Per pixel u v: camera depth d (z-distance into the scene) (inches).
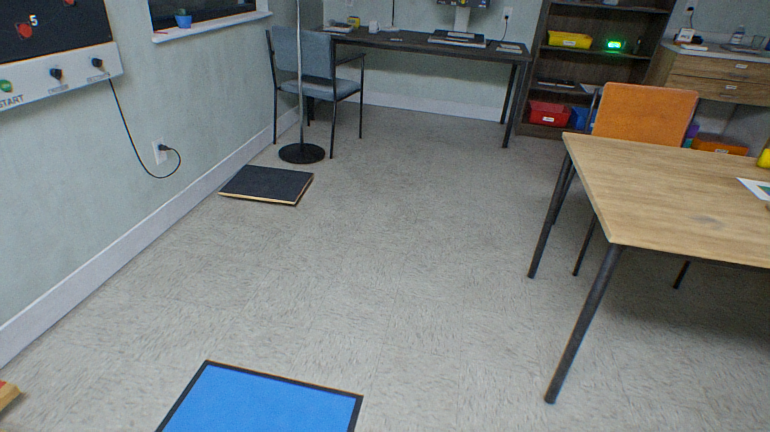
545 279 83.10
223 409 54.75
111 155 70.83
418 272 81.97
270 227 91.23
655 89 82.56
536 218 103.16
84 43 59.97
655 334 72.51
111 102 69.02
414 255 86.56
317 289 75.71
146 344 62.76
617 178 55.51
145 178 79.71
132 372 58.58
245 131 114.62
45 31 54.21
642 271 87.81
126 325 65.51
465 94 162.74
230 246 84.48
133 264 77.70
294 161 118.56
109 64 64.28
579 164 58.59
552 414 57.96
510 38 150.08
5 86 49.94
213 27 90.97
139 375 58.27
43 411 52.93
